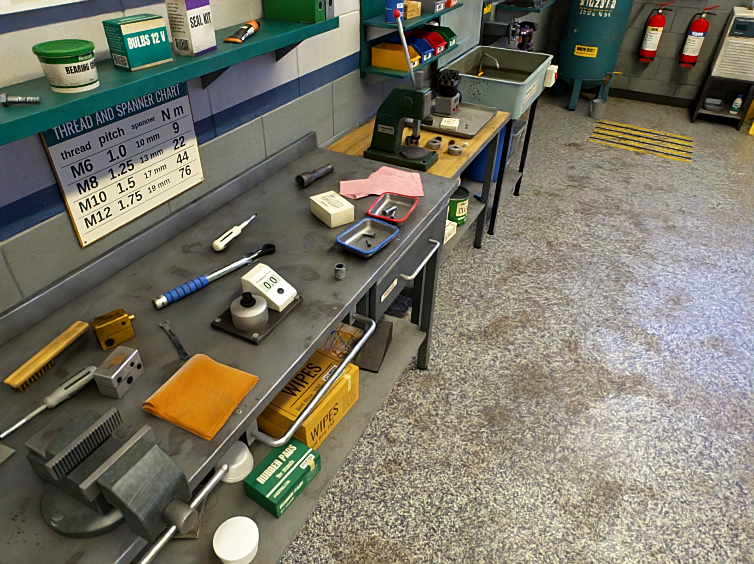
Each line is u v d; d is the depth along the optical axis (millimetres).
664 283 2884
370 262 1409
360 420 1829
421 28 2569
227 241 1442
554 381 2289
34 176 1110
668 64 5150
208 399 1016
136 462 740
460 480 1896
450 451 1993
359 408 1871
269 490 1523
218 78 1498
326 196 1597
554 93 5496
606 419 2129
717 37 4869
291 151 1886
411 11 2136
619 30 4728
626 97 5463
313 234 1517
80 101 937
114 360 1019
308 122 1969
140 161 1331
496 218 3419
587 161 4176
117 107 1229
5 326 1124
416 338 2169
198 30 1197
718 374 2343
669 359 2412
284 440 1064
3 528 812
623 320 2626
